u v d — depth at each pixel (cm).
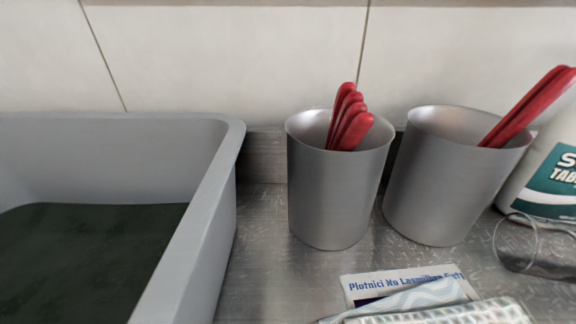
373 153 19.0
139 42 26.0
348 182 20.1
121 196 28.5
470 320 17.3
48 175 27.0
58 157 25.8
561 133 23.7
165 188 28.0
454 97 29.6
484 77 28.2
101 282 20.7
